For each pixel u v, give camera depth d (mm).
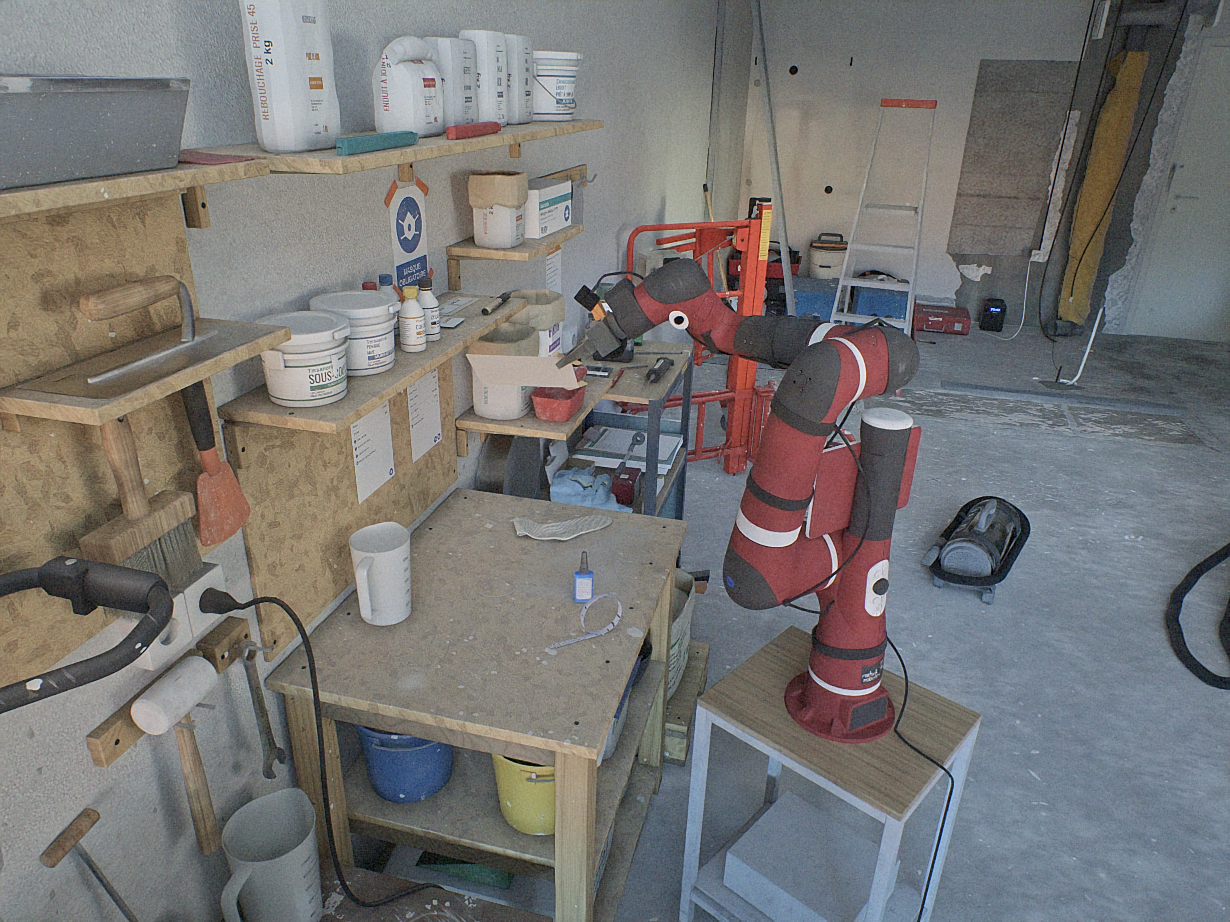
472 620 1670
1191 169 6273
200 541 1173
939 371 5822
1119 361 6147
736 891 1879
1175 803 2354
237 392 1331
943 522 3824
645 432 3152
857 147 6780
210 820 1282
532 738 1386
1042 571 3461
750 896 1852
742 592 1490
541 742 1384
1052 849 2202
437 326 1620
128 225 1042
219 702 1387
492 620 1671
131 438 997
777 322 1530
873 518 1478
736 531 1455
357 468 1685
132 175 881
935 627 3086
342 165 1087
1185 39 5985
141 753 1231
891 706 1681
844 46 6530
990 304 6724
